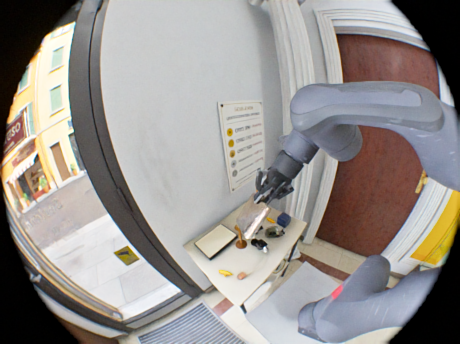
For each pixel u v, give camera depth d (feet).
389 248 1.913
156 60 1.137
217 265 1.693
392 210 1.944
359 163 2.545
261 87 2.529
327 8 0.997
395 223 1.859
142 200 1.507
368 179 2.440
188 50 1.343
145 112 1.289
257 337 1.672
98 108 0.917
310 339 0.597
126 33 0.711
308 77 1.739
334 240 3.718
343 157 0.711
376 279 0.381
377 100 0.273
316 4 1.117
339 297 0.473
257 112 2.553
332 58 1.729
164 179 1.679
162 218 1.764
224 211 2.675
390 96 0.220
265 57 2.374
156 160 1.544
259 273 1.512
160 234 1.779
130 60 0.926
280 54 1.816
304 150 0.959
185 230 2.104
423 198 1.012
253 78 2.307
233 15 1.491
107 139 1.098
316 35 1.695
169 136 1.588
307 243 4.171
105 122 1.029
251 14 1.709
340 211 3.330
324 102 0.489
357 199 2.813
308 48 1.520
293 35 1.425
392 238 1.922
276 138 3.390
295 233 2.024
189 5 0.971
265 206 1.237
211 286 3.090
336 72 1.850
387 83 0.221
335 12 0.964
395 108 0.208
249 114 2.411
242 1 1.425
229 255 1.840
